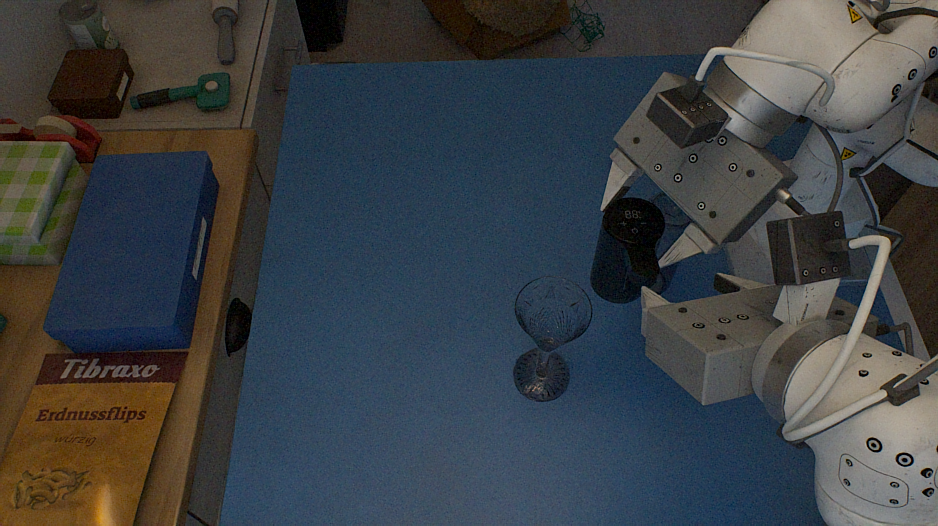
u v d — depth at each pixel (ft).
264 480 2.842
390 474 2.846
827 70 1.693
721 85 1.853
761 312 1.666
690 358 1.565
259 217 4.260
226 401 3.633
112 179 3.429
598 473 2.835
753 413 2.958
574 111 3.910
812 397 1.336
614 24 8.815
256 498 2.804
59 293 3.084
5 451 2.969
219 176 3.760
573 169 3.686
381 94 4.006
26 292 3.390
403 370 3.090
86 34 4.537
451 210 3.556
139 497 2.746
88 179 3.703
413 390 3.039
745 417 2.949
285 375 3.087
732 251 3.335
